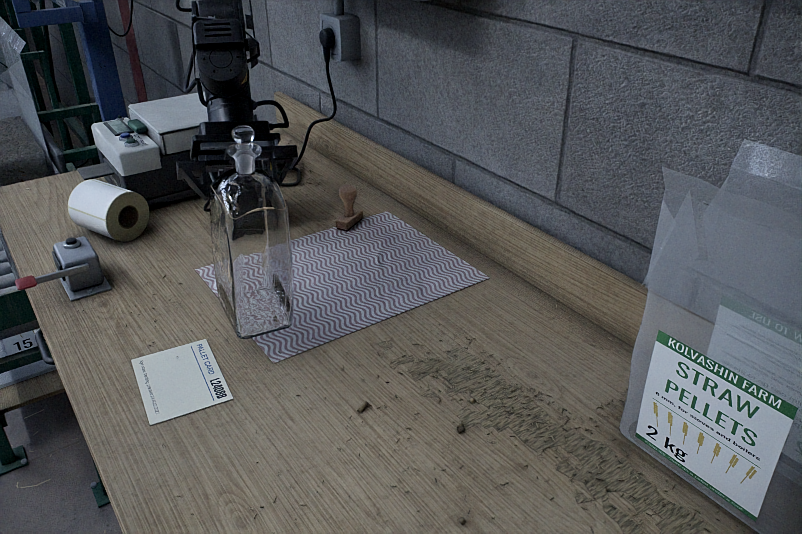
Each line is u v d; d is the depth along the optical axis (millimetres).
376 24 1304
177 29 2294
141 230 1220
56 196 1371
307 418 820
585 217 1001
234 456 768
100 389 867
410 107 1291
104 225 1157
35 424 2064
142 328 980
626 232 946
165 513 701
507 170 1114
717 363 646
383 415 824
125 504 711
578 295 992
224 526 687
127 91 3153
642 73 850
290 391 862
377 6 1283
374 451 773
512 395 851
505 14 1015
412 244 1188
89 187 1192
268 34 1715
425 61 1210
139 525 689
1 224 1268
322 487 729
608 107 908
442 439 789
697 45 779
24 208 1324
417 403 841
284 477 741
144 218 1218
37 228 1251
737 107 761
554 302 1032
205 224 1261
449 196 1187
